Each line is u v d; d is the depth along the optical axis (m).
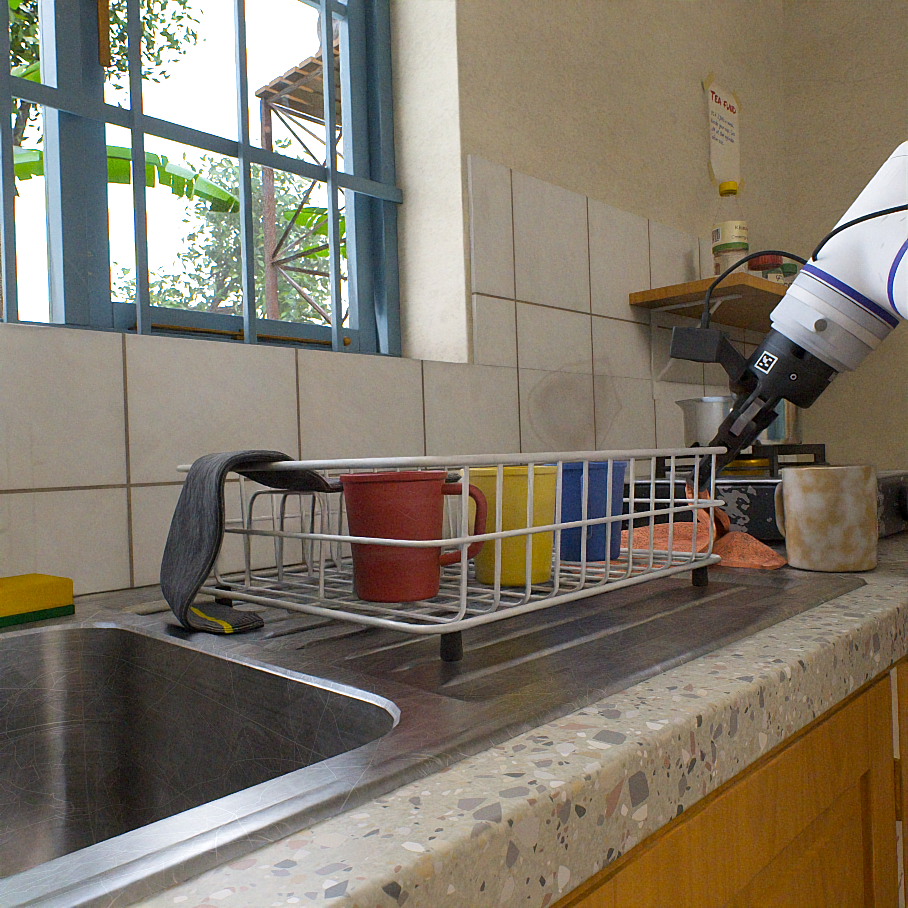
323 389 0.939
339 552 0.688
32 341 0.710
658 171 1.534
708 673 0.413
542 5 1.280
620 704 0.368
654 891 0.378
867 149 1.863
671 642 0.472
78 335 0.739
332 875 0.225
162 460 0.794
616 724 0.341
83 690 0.588
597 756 0.306
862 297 0.703
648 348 1.475
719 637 0.474
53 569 0.718
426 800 0.272
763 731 0.399
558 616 0.590
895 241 0.669
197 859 0.230
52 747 0.578
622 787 0.306
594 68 1.384
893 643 0.556
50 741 0.578
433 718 0.350
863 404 1.882
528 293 1.223
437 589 0.545
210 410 0.834
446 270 1.160
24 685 0.570
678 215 1.587
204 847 0.235
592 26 1.383
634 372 1.438
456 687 0.417
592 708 0.363
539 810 0.269
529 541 0.500
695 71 1.655
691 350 0.788
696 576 0.685
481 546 0.536
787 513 0.752
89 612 0.637
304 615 0.624
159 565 0.789
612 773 0.301
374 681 0.411
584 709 0.362
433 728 0.337
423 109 1.186
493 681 0.426
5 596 0.589
